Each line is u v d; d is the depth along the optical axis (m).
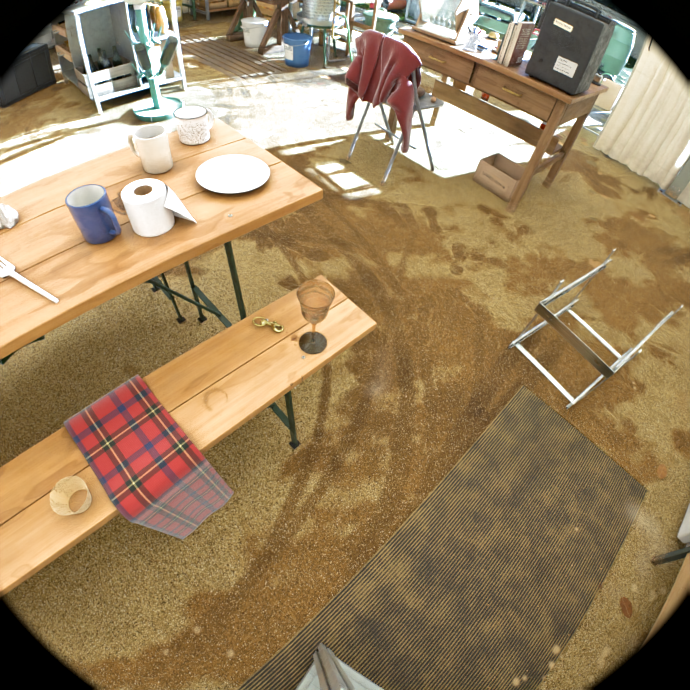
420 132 2.867
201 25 4.346
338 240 1.982
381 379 1.502
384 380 1.501
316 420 1.371
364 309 1.714
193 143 0.977
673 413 1.541
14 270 0.667
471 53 1.937
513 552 1.161
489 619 1.039
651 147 2.757
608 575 1.128
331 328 1.038
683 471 1.374
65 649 0.852
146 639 0.919
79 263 0.692
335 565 1.098
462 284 1.878
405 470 1.295
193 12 4.402
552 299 1.455
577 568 1.138
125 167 0.899
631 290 2.013
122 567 1.021
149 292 1.646
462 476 1.300
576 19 1.474
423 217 2.182
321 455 1.297
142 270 0.697
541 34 1.635
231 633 0.960
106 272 0.685
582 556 1.164
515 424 1.444
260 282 1.747
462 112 3.233
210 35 4.062
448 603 1.059
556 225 2.302
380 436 1.359
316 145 2.567
